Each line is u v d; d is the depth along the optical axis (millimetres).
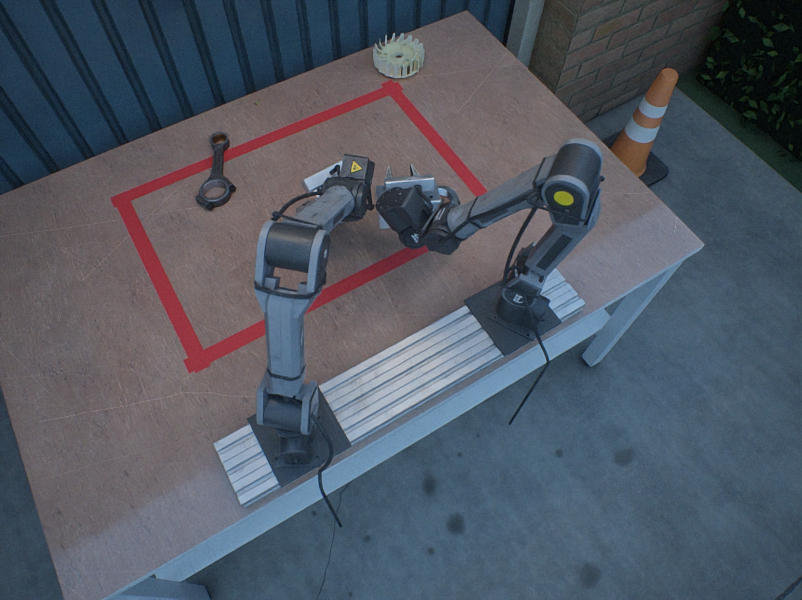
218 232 1290
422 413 1100
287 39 1588
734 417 1821
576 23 1859
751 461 1755
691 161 2330
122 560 968
